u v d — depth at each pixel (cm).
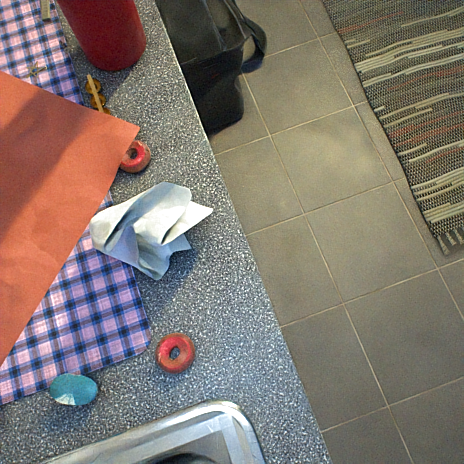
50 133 55.0
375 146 153.8
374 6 170.3
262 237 146.9
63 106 56.0
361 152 153.5
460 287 137.9
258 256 145.1
